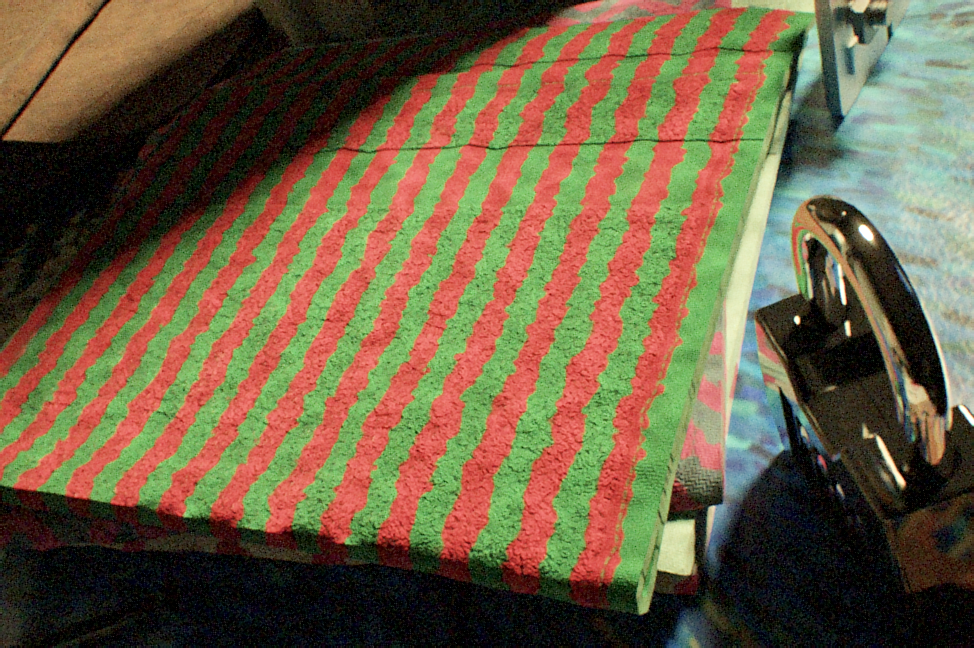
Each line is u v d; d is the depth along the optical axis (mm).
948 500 214
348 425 298
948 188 336
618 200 329
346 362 317
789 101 362
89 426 332
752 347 318
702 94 350
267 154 403
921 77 373
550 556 256
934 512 215
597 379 284
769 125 334
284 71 464
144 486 303
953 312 306
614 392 280
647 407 274
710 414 277
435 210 352
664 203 322
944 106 361
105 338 359
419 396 297
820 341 247
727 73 354
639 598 248
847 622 256
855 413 241
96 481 309
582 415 278
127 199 411
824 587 264
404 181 367
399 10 512
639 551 251
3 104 536
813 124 374
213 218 386
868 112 370
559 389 285
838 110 368
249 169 400
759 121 334
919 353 198
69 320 371
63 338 365
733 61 357
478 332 309
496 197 347
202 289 361
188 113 440
